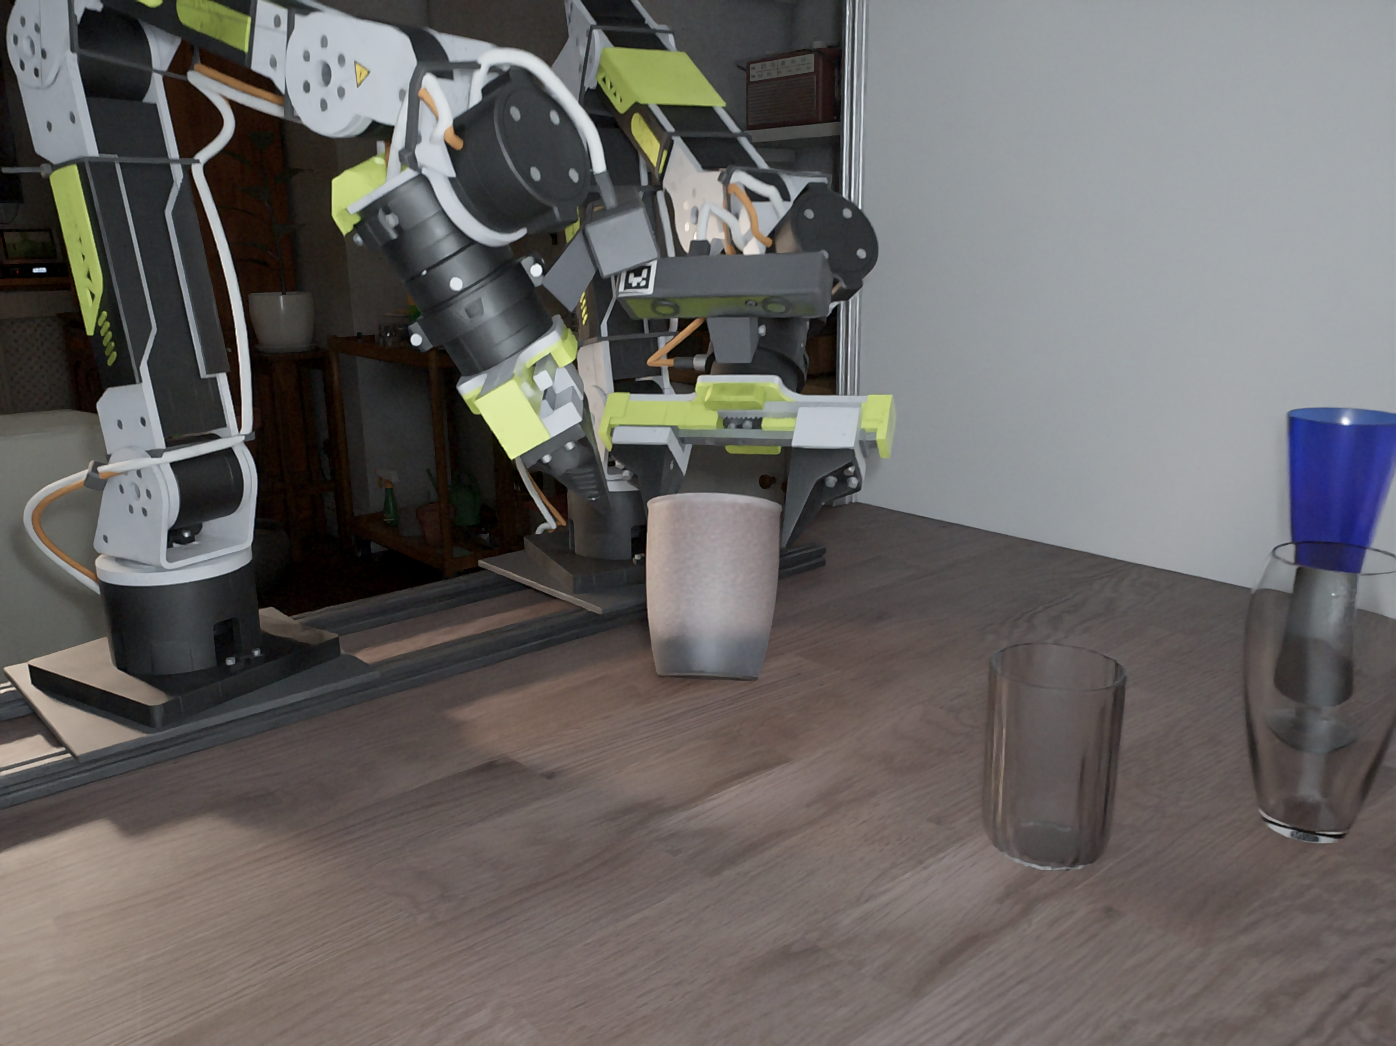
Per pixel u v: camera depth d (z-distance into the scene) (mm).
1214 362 1004
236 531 785
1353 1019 477
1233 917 545
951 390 1217
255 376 3948
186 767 711
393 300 3936
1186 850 602
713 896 566
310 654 793
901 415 1273
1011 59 1098
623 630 935
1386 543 928
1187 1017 479
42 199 4989
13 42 685
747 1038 469
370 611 944
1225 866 588
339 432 3827
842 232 702
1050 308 1113
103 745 683
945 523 1246
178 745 723
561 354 602
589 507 980
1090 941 528
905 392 1263
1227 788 666
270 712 762
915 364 1246
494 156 519
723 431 726
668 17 2446
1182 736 732
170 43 708
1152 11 992
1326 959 515
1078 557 1115
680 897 566
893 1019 479
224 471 746
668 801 659
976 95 1132
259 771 704
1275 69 928
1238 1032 470
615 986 502
